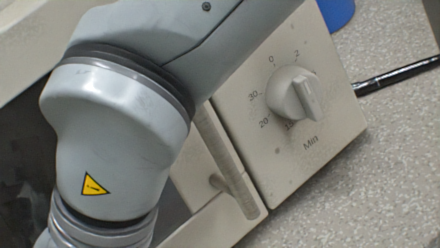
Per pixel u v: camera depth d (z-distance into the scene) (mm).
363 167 776
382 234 708
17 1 618
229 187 677
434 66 837
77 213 515
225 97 700
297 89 700
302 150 756
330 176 785
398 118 806
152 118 456
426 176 737
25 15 599
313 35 729
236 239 744
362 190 755
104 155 481
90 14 482
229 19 426
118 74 455
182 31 433
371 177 763
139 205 508
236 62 452
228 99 702
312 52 733
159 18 436
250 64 704
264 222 775
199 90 474
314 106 705
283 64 721
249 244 762
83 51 468
